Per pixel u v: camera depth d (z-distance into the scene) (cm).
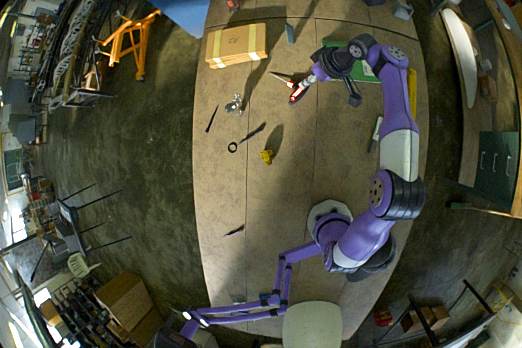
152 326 208.8
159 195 165.8
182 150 149.1
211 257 67.6
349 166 49.9
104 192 193.5
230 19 46.1
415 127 15.0
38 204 223.4
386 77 17.1
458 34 48.3
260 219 59.1
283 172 54.3
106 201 196.4
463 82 67.6
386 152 17.4
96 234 232.5
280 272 41.3
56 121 221.7
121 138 164.6
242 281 67.3
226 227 62.6
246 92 51.4
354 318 61.6
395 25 34.4
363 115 45.8
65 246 99.6
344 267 30.7
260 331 75.1
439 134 99.5
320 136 49.9
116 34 88.9
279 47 46.0
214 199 61.2
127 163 169.0
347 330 64.4
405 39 35.1
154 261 194.8
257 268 64.0
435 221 113.7
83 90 102.8
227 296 71.9
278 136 52.4
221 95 53.1
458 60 63.1
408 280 130.2
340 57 22.6
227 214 61.4
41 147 302.0
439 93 90.9
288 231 58.0
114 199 189.2
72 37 62.0
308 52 44.7
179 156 151.0
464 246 106.3
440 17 60.9
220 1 44.5
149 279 211.7
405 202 14.8
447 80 84.4
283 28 44.1
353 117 46.6
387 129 17.0
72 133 198.9
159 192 165.0
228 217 61.6
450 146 97.9
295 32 43.7
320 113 48.5
